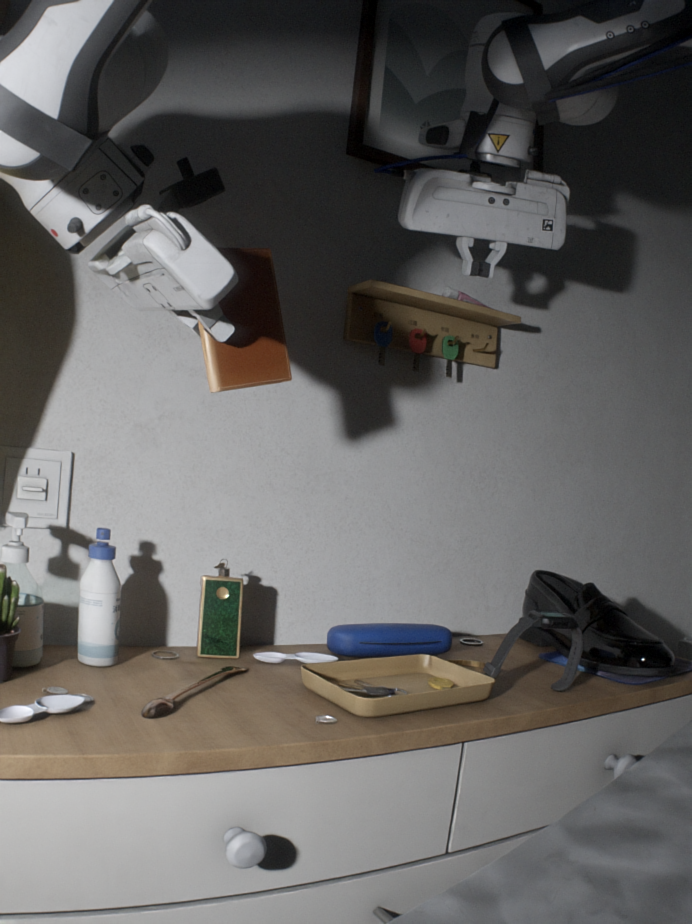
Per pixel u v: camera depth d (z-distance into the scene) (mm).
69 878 490
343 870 613
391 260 970
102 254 604
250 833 538
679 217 1282
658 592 1288
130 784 515
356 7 921
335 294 932
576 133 1137
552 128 1109
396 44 941
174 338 834
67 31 351
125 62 430
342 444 948
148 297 621
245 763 556
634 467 1231
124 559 818
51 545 775
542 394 1113
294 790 585
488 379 1059
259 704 667
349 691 704
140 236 520
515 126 764
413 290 918
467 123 775
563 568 1155
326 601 948
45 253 752
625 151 1201
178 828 535
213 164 841
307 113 897
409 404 995
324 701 697
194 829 542
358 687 726
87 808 498
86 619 710
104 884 504
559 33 607
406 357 989
